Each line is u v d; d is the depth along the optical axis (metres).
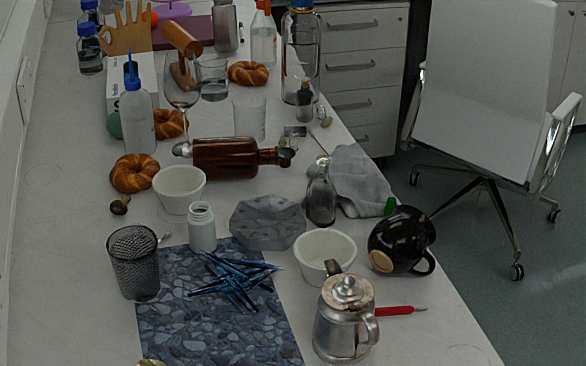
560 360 1.942
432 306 0.978
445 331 0.933
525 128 1.987
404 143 2.316
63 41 1.871
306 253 1.041
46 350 0.880
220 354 0.894
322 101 1.532
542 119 1.931
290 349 0.905
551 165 2.223
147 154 1.274
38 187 1.227
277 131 1.413
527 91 1.902
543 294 2.213
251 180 1.258
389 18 2.427
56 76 1.659
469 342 0.912
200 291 0.967
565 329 2.059
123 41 1.652
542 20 1.734
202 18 1.941
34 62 1.361
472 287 2.257
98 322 0.936
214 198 1.208
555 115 1.945
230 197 1.211
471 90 2.059
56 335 0.907
